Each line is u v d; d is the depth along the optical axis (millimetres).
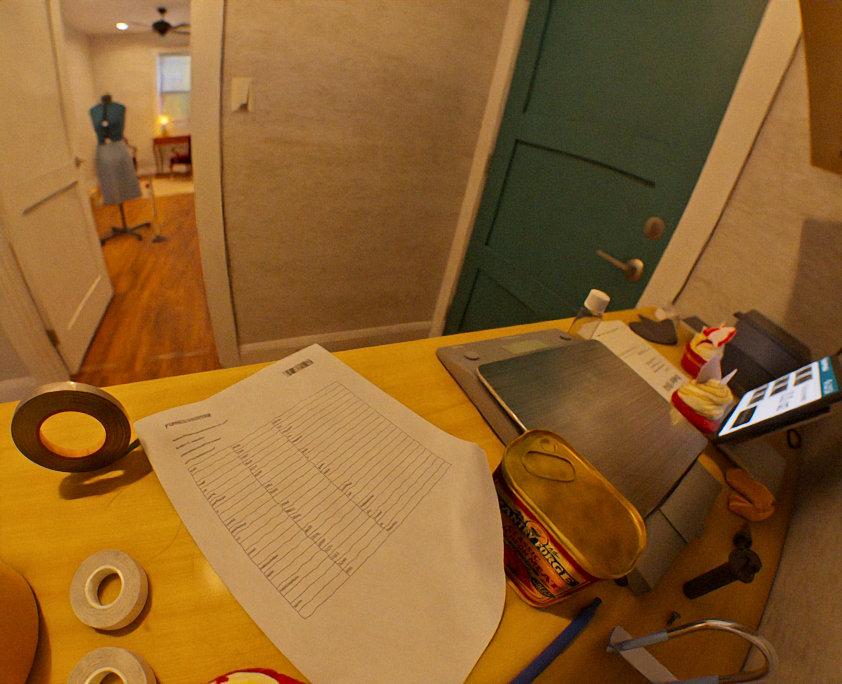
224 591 159
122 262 2214
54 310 1095
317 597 168
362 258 1470
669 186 673
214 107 831
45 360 1040
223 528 190
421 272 1661
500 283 1383
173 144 5120
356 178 1219
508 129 1149
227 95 836
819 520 184
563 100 905
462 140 1276
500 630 164
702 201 591
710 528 227
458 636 159
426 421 296
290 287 1408
